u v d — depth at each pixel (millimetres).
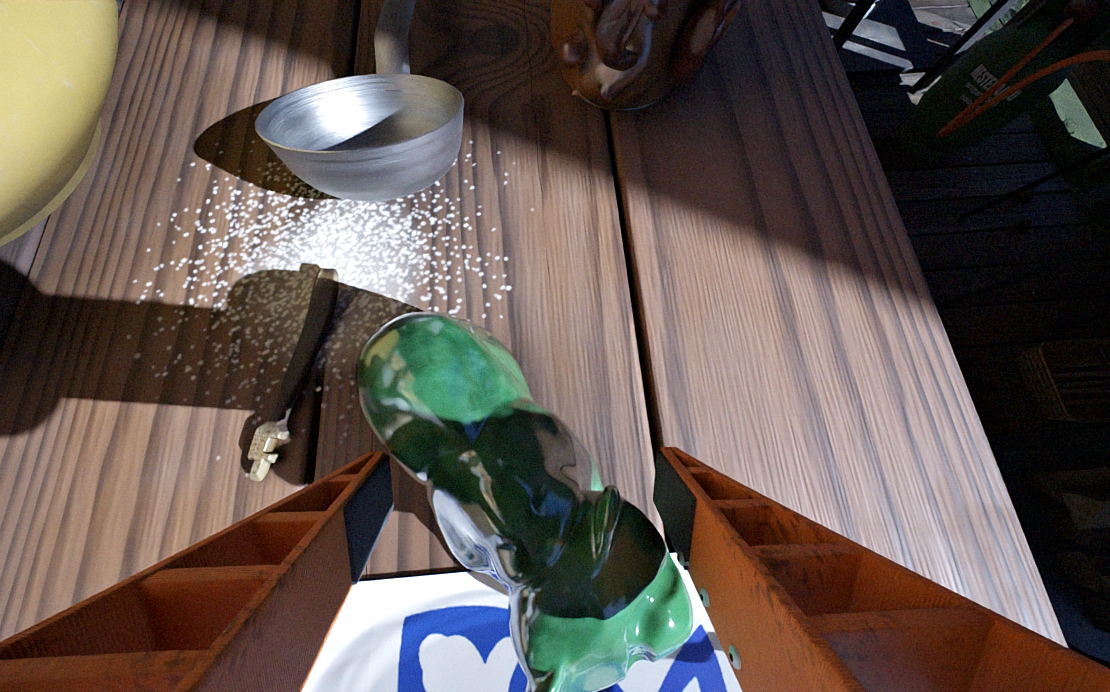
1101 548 938
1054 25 943
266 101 178
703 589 73
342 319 147
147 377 140
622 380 141
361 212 161
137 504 128
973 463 134
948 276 1149
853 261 156
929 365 144
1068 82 1378
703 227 160
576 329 147
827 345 146
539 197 164
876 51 1286
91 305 148
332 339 145
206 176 166
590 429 136
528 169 168
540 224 160
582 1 128
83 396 138
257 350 144
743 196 165
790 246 158
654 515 128
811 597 63
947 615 50
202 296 150
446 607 119
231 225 158
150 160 168
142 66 183
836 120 177
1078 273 1156
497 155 170
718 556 68
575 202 163
